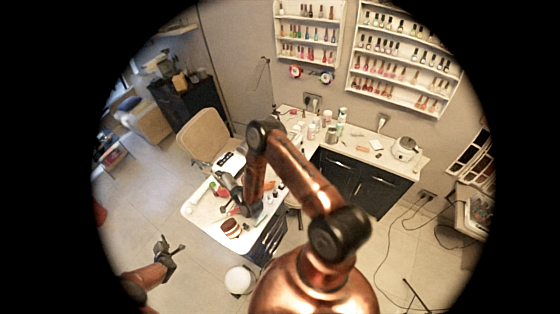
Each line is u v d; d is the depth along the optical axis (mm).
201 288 1418
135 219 1793
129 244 1625
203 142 1484
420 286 1370
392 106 1167
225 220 914
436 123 1085
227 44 1415
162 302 1331
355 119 1393
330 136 1244
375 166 1225
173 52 1782
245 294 1397
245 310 1327
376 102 1206
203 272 1496
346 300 427
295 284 447
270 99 1673
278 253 1590
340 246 325
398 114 1186
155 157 2341
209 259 1563
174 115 1949
